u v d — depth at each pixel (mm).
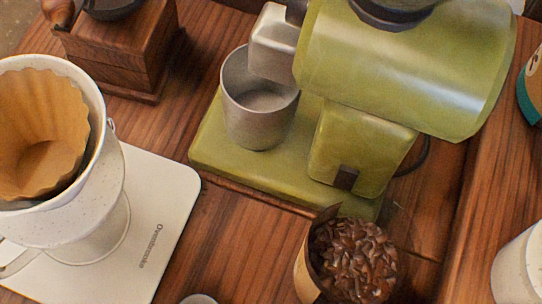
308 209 559
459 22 342
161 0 536
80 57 556
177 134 584
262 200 563
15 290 485
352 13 346
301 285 472
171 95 603
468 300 381
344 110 420
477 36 340
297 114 572
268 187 543
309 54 360
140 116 590
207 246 535
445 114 358
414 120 374
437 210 568
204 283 520
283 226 549
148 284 498
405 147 430
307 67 367
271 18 423
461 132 366
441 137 388
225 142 553
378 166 467
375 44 347
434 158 593
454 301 380
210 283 520
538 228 345
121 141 576
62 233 401
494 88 342
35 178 412
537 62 420
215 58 627
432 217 564
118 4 526
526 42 483
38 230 400
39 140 424
